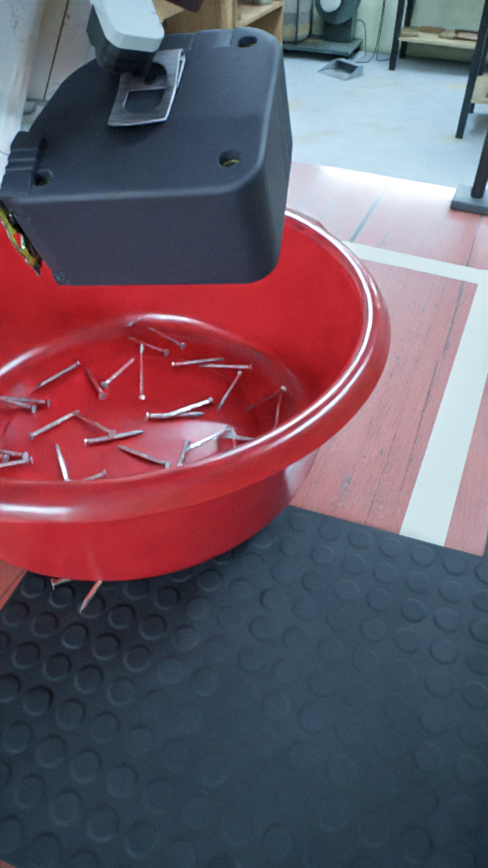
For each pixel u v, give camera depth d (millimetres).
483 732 355
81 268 215
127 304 625
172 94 194
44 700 371
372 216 820
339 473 503
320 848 315
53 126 198
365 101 3581
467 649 391
